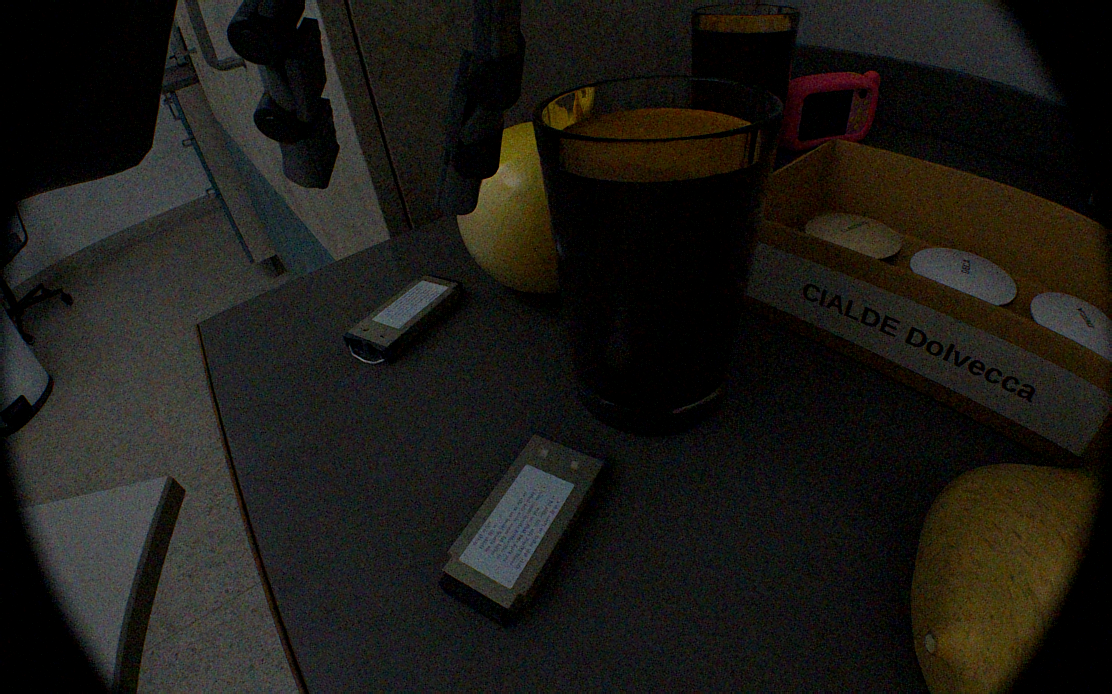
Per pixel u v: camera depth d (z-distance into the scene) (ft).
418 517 0.576
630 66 1.449
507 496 0.550
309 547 0.556
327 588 0.516
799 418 0.631
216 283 7.395
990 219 0.786
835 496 0.540
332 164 0.489
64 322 7.151
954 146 1.303
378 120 1.108
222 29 2.110
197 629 3.299
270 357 0.845
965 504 0.315
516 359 0.775
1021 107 1.125
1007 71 1.203
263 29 0.317
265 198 4.150
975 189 0.784
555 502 0.538
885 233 0.882
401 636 0.472
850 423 0.615
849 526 0.511
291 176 0.464
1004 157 1.233
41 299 7.200
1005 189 0.743
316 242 2.507
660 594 0.482
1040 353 0.488
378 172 1.151
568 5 1.230
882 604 0.443
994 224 0.784
